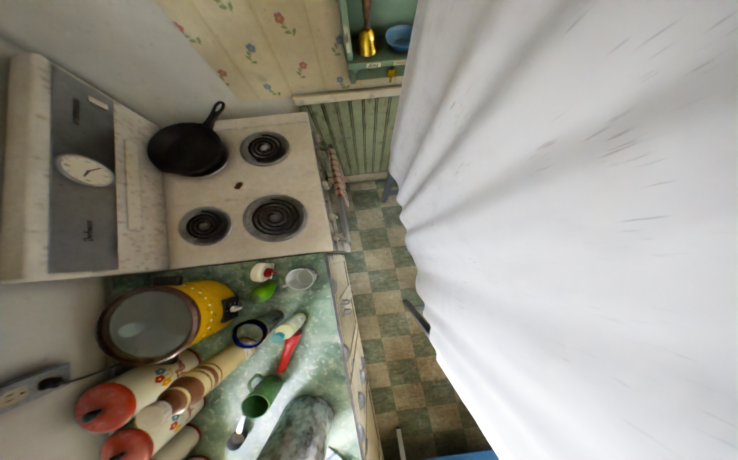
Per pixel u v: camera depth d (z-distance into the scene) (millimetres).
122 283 595
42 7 438
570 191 152
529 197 188
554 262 187
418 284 740
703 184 94
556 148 164
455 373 533
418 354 1488
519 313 252
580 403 178
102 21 474
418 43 350
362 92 752
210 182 728
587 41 126
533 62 161
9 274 399
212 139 733
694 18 91
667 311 122
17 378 407
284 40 560
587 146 139
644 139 110
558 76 147
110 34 500
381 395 1445
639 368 139
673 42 99
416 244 641
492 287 304
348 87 741
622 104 121
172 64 588
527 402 272
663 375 128
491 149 232
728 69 85
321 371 634
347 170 1444
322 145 1088
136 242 601
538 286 215
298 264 682
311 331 651
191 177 729
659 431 129
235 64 609
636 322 139
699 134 92
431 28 304
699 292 108
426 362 1480
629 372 144
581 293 171
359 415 833
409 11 520
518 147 200
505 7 177
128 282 610
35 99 462
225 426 609
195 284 573
